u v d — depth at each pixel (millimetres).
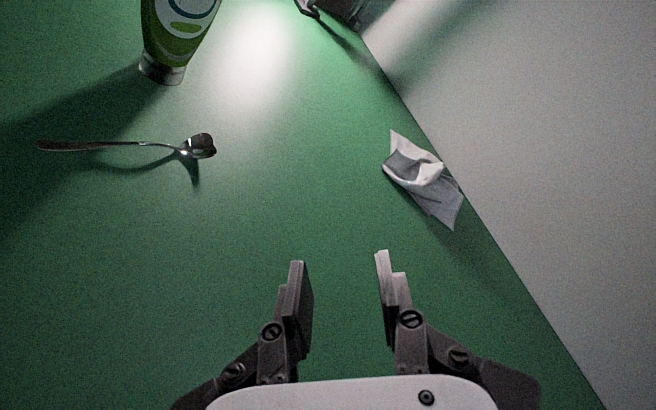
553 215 668
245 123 516
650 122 557
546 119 664
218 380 143
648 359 582
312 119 621
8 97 344
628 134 578
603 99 598
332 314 415
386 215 585
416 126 858
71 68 402
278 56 676
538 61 666
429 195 666
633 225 582
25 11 410
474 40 753
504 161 727
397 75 907
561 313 672
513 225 724
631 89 570
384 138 732
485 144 753
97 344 276
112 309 295
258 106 556
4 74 355
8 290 264
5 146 318
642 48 556
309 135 589
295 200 486
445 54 804
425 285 541
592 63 605
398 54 900
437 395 107
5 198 296
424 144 826
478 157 767
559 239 664
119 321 293
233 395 119
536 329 650
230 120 502
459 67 782
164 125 431
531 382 120
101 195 342
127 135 395
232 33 630
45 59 390
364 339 421
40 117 351
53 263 289
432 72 832
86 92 396
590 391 636
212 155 429
